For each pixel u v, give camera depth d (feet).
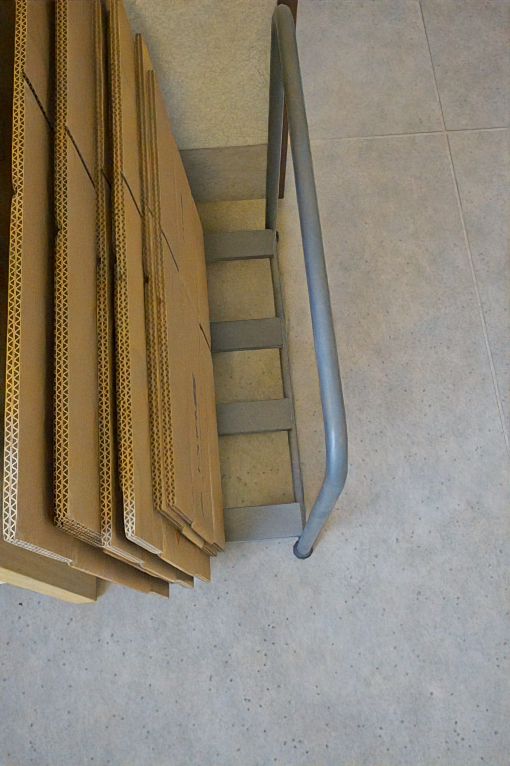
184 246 2.665
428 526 3.060
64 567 2.464
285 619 2.934
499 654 2.899
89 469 1.662
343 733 2.801
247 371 3.276
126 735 2.792
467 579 2.992
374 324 3.356
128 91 2.203
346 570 2.999
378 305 3.388
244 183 3.434
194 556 2.495
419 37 3.900
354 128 3.706
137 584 2.271
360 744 2.789
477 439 3.184
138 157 2.254
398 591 2.974
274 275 3.303
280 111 2.645
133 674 2.862
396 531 3.052
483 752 2.785
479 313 3.381
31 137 1.657
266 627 2.924
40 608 2.939
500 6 3.974
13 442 1.383
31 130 1.662
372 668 2.878
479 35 3.908
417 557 3.018
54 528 1.542
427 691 2.852
